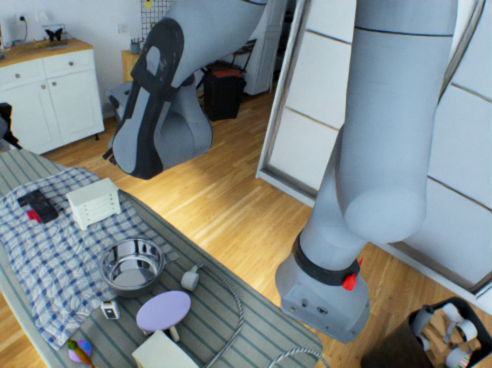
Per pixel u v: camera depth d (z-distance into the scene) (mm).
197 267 581
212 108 2853
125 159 406
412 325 979
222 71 2815
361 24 267
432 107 282
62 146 2227
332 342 1351
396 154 289
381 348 1113
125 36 2400
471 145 1291
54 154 2130
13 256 527
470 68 1144
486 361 1313
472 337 922
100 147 2301
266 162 2262
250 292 570
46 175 732
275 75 4680
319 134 1855
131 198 722
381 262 1820
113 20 2224
